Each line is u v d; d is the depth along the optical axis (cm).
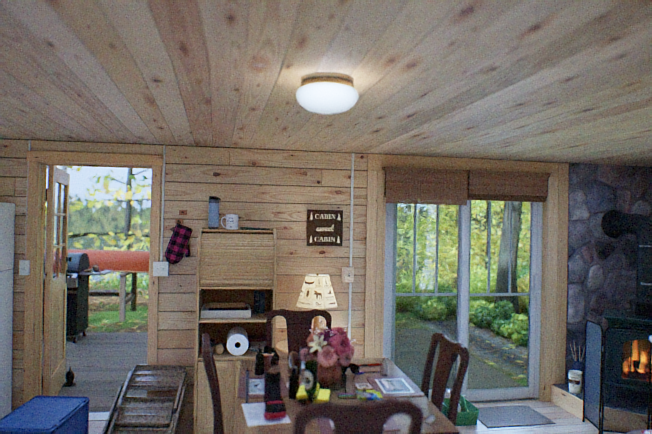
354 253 428.0
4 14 145.4
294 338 326.9
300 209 420.8
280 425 205.7
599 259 465.1
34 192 384.3
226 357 362.1
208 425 357.3
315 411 157.4
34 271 383.5
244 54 180.1
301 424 157.4
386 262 438.9
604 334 377.2
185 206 405.1
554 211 458.4
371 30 155.2
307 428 203.2
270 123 307.6
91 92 237.6
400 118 285.1
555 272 457.7
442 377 251.3
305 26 153.1
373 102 248.6
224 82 217.5
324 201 424.3
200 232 369.7
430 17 144.1
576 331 458.3
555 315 457.1
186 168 405.6
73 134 359.5
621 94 220.6
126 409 360.7
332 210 422.0
